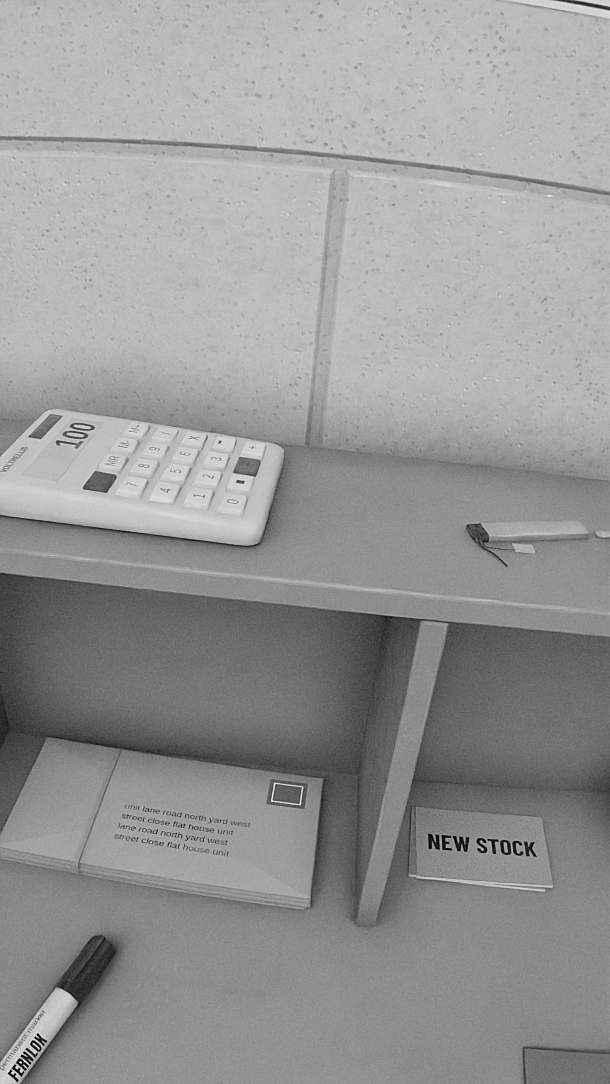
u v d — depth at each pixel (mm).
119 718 613
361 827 547
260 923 506
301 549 392
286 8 378
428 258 444
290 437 507
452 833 581
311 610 548
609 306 451
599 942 508
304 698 590
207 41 389
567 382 477
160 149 420
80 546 376
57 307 470
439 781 629
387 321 465
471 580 382
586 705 581
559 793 627
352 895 532
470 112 401
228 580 370
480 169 417
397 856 564
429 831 581
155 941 486
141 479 401
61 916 493
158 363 486
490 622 374
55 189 433
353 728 603
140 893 517
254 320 469
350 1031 445
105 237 447
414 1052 435
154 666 583
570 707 582
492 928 515
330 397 492
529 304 454
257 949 489
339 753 618
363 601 372
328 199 430
